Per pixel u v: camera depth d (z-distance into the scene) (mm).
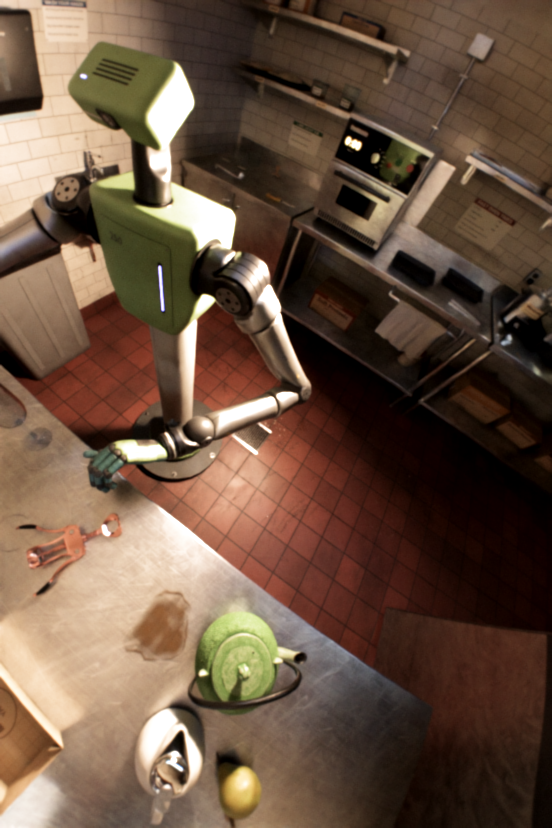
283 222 1673
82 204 529
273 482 1628
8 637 390
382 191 1329
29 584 438
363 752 417
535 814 422
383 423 2096
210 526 1413
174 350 845
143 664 423
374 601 1406
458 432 2262
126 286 624
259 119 1888
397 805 373
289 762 391
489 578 1627
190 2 1114
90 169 1284
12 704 343
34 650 391
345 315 2074
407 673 1036
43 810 274
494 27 1006
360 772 399
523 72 1070
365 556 1526
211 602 498
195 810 327
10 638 390
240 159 1972
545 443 1963
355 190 1391
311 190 1965
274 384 2027
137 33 1056
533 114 1160
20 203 1156
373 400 2199
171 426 634
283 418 1888
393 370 2080
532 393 2086
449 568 1603
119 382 1717
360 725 441
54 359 1580
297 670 373
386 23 1213
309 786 375
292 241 1860
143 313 670
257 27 1496
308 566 1426
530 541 1856
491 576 1637
